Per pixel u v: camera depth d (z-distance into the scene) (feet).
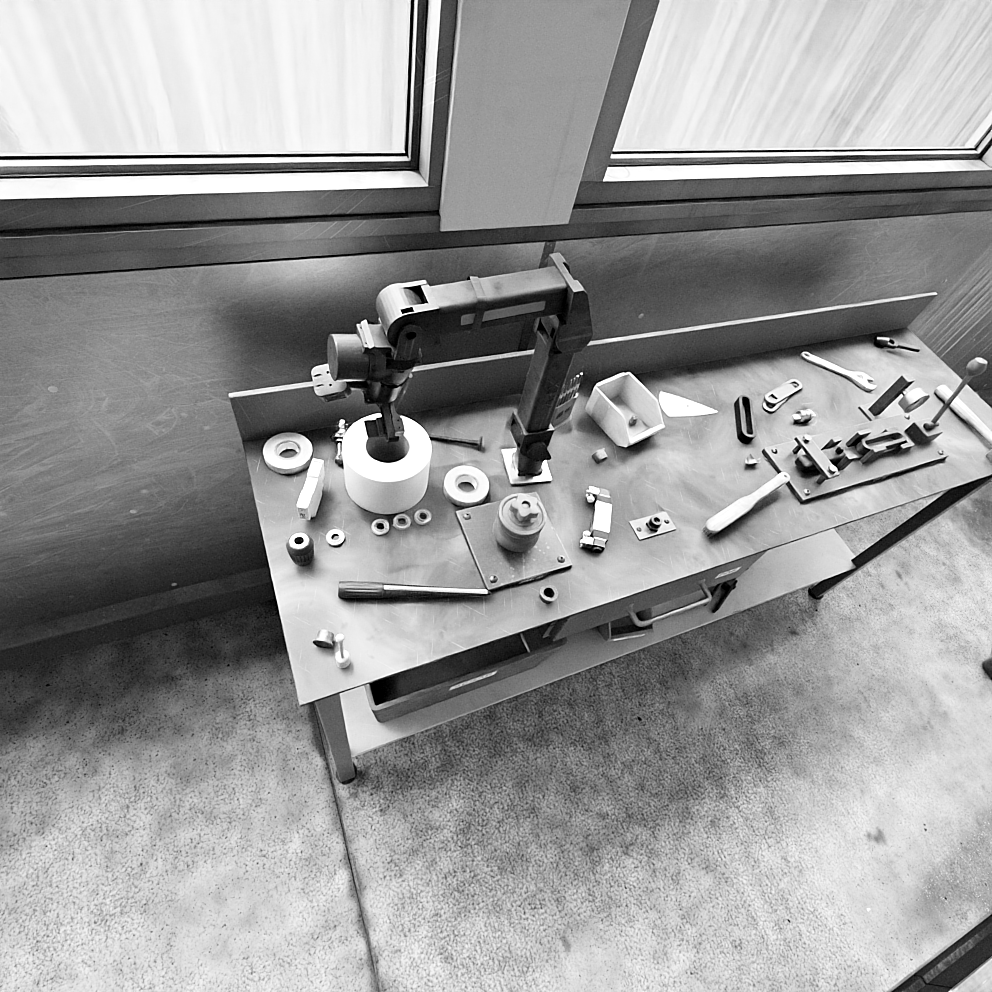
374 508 3.462
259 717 5.459
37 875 4.545
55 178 2.711
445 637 3.155
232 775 5.159
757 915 5.306
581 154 3.423
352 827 5.107
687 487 4.086
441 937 4.793
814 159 4.462
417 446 3.406
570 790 5.604
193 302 3.285
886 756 6.395
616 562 3.628
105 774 4.991
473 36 2.716
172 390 3.710
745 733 6.245
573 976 4.811
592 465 4.038
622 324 4.884
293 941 4.607
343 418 3.788
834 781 6.131
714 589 6.137
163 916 4.547
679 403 4.542
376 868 4.974
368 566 3.304
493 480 3.807
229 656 5.712
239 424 3.486
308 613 3.090
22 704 5.165
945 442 4.907
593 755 5.826
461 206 3.401
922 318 6.916
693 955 5.045
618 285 4.484
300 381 4.053
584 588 3.483
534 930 4.936
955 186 5.101
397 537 3.442
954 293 6.709
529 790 5.537
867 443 4.562
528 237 3.790
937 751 6.541
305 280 3.439
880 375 5.277
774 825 5.772
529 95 3.033
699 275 4.750
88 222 2.770
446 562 3.409
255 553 5.578
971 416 5.033
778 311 5.622
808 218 4.681
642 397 4.258
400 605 3.209
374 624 3.123
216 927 4.569
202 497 4.642
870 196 4.726
